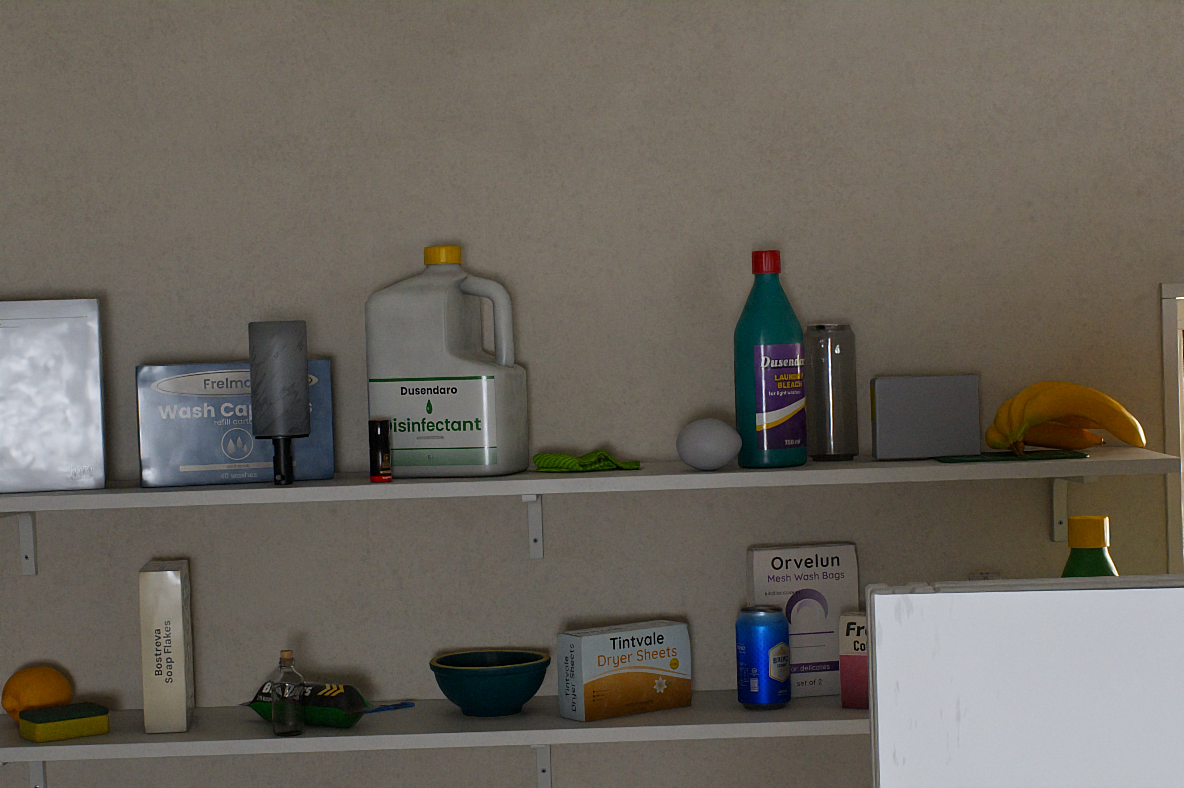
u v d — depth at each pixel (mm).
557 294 2995
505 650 2954
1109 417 2830
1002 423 2843
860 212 2990
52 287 2996
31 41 2986
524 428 2885
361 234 2993
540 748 2994
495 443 2814
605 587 3007
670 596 3007
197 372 2837
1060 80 2984
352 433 3001
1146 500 3001
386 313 2841
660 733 2759
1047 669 688
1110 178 2988
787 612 2920
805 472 2749
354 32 2984
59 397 2824
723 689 3011
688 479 2749
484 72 2985
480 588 3007
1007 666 689
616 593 3007
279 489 2751
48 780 3017
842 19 2982
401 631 3009
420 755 3015
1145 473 2748
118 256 2995
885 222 2990
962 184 2988
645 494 3003
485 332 2996
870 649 715
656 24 2983
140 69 2987
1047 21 2981
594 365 2997
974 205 2989
